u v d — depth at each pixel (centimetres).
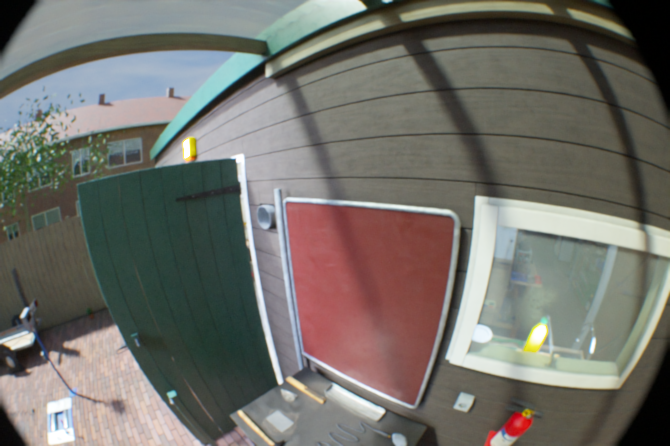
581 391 28.1
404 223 70.0
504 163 47.9
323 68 78.2
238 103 121.6
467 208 58.6
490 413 57.8
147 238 94.1
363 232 81.2
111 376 155.5
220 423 128.2
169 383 101.2
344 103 77.0
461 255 62.6
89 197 67.7
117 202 79.8
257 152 118.0
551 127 35.0
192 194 110.6
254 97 110.2
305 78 85.2
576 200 34.2
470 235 59.5
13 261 121.7
